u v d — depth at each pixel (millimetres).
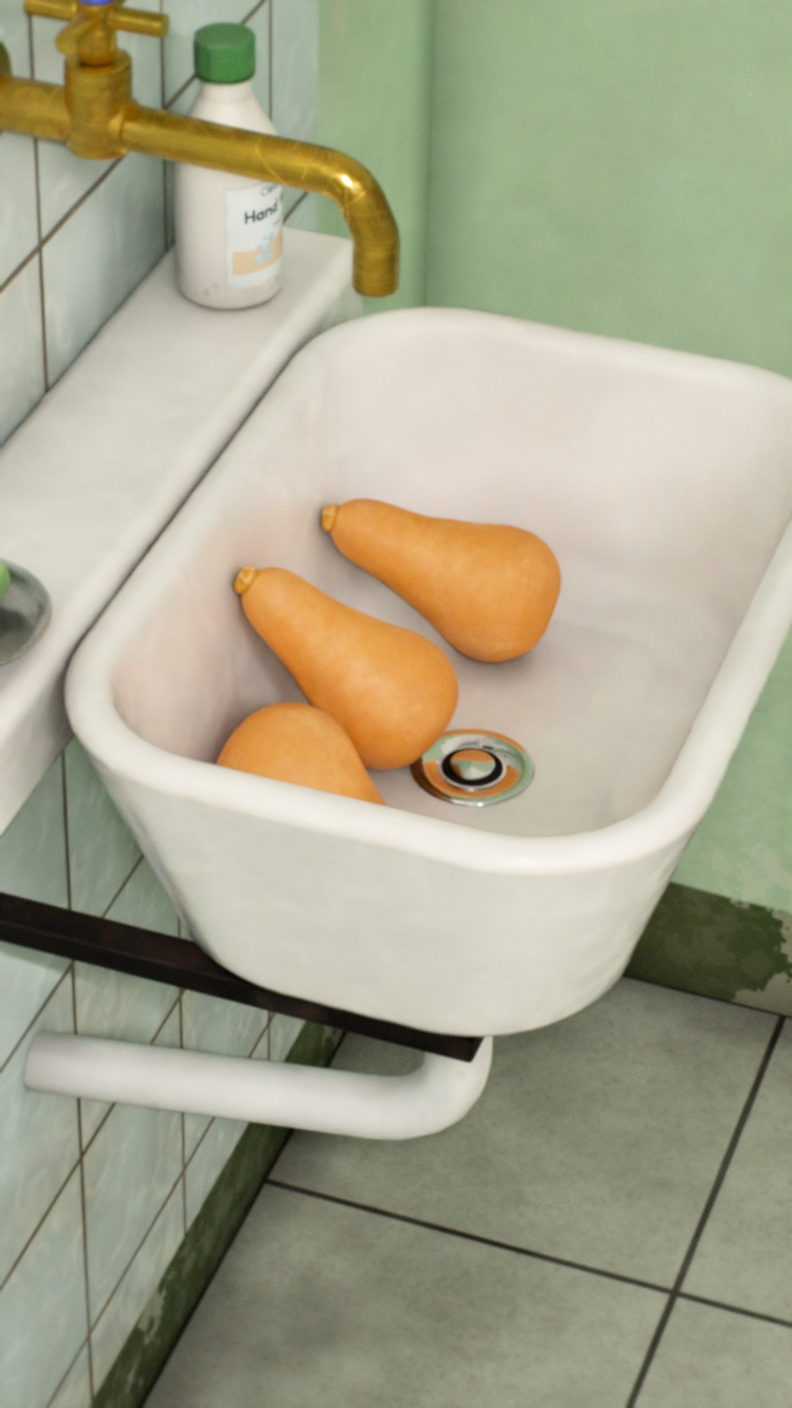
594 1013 2503
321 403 1663
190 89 1731
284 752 1519
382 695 1567
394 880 1392
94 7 1433
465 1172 2367
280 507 1621
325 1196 2345
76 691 1442
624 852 1369
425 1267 2293
